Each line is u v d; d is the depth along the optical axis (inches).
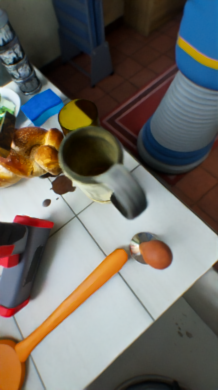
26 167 9.71
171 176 42.78
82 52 66.02
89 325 8.25
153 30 64.99
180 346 8.72
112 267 8.33
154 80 55.55
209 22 17.64
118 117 52.12
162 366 8.55
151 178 10.54
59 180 11.41
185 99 25.82
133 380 8.43
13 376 7.60
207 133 29.85
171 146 34.10
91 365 7.69
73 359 7.86
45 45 57.41
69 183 11.22
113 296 8.54
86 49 51.41
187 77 22.76
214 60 19.05
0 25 10.07
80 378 7.58
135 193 4.09
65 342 8.14
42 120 13.15
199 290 12.59
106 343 7.90
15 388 7.43
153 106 51.71
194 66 21.06
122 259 8.37
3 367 7.75
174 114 28.84
